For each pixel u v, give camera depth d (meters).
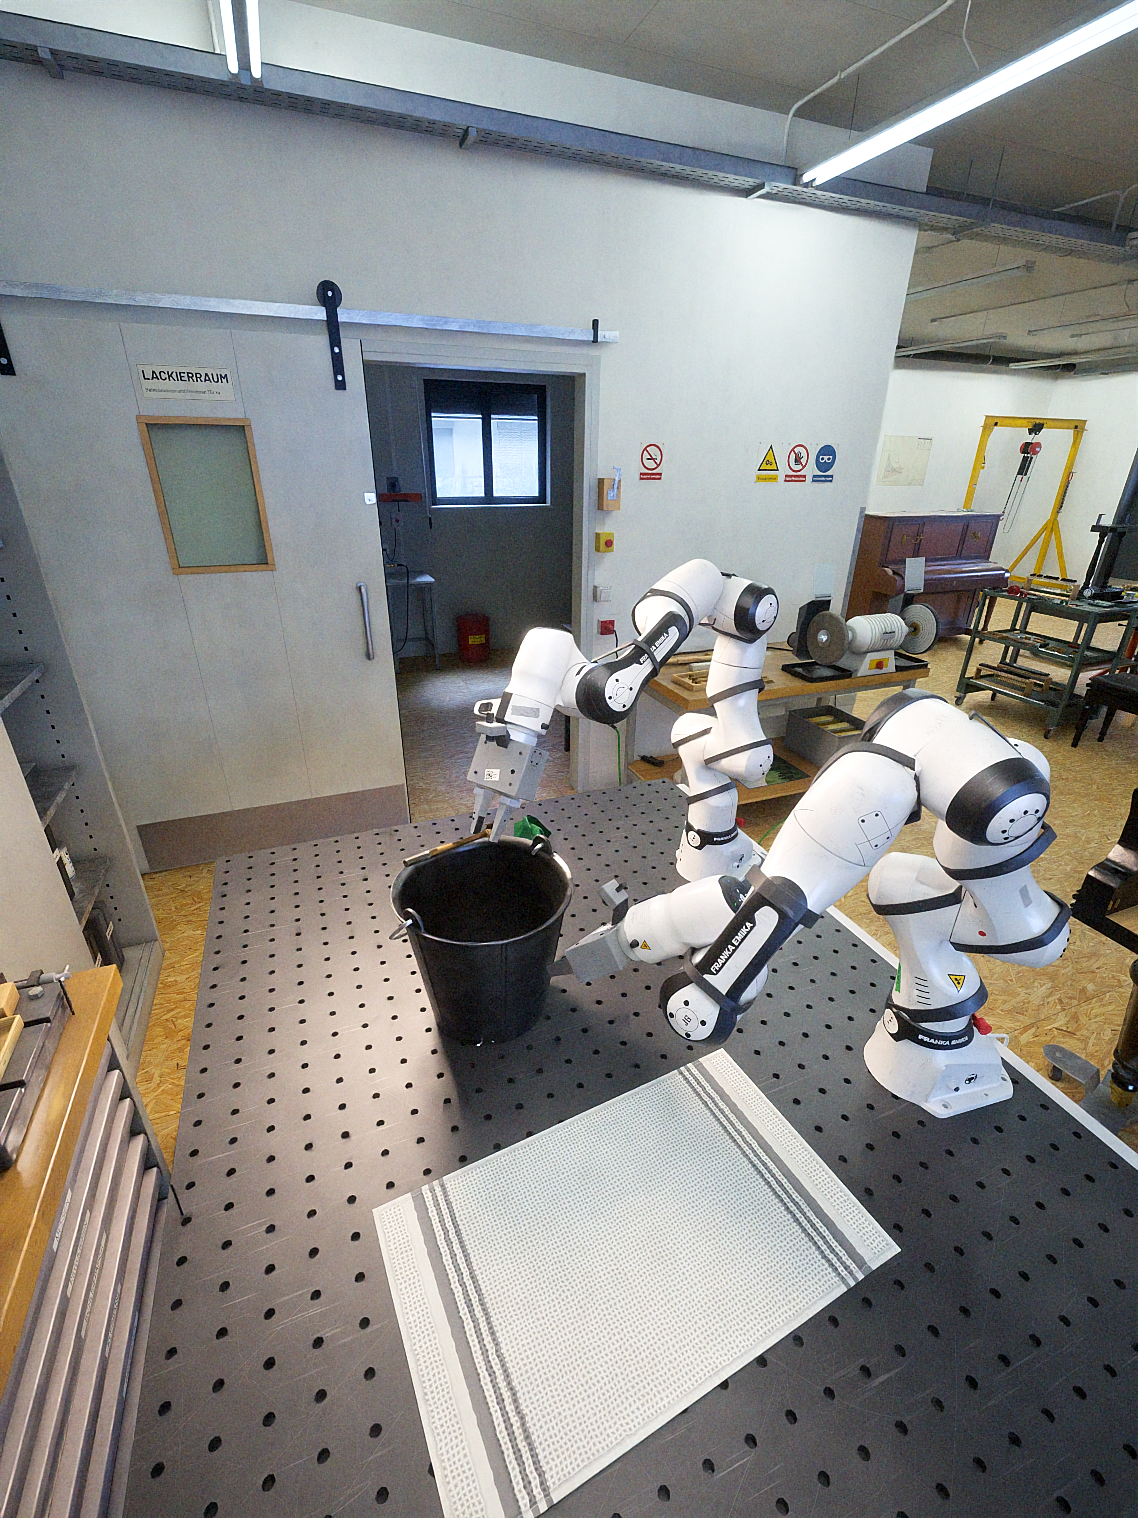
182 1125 0.999
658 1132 0.995
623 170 2.629
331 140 2.273
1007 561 9.994
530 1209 0.891
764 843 3.286
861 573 6.400
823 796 0.746
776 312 3.084
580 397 2.959
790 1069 1.104
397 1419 0.698
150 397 2.315
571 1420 0.697
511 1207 0.893
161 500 2.441
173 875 2.979
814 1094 1.061
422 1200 0.900
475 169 2.452
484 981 1.044
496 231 2.553
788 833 0.780
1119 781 3.972
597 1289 0.807
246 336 2.346
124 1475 0.990
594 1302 0.794
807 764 3.622
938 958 0.981
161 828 2.912
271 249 2.328
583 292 2.749
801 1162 0.955
